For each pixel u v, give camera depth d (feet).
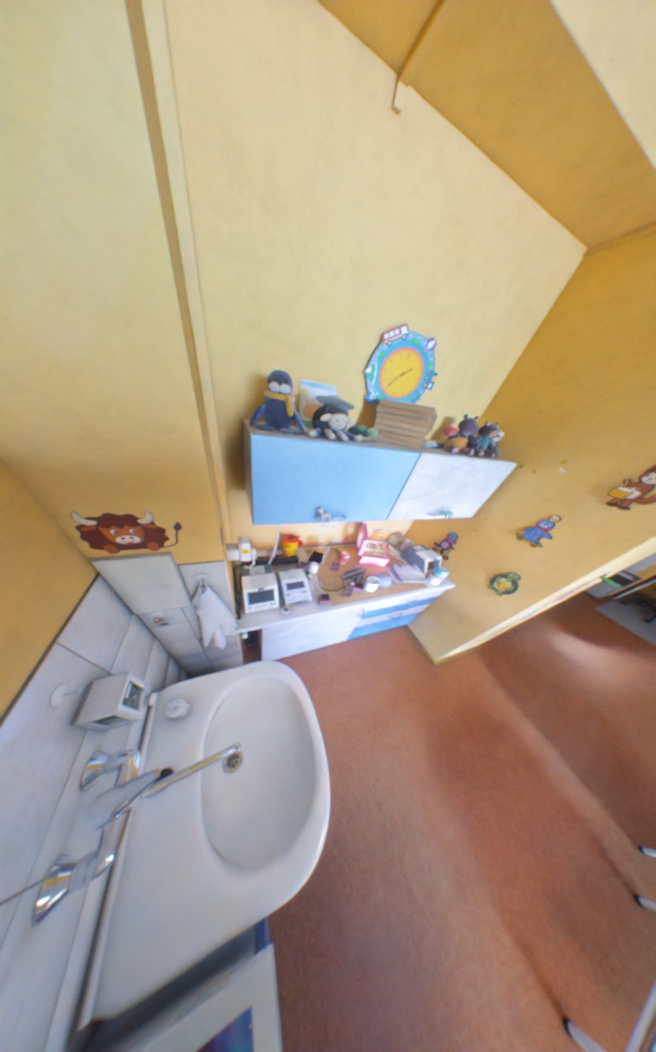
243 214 1.835
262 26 1.384
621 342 2.578
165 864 1.649
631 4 1.323
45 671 1.241
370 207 2.007
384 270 2.325
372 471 2.723
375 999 2.335
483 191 2.145
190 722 2.353
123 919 1.462
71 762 1.355
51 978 1.115
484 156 1.998
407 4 1.336
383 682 5.106
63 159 0.688
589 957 2.709
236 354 2.440
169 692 2.546
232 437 3.035
